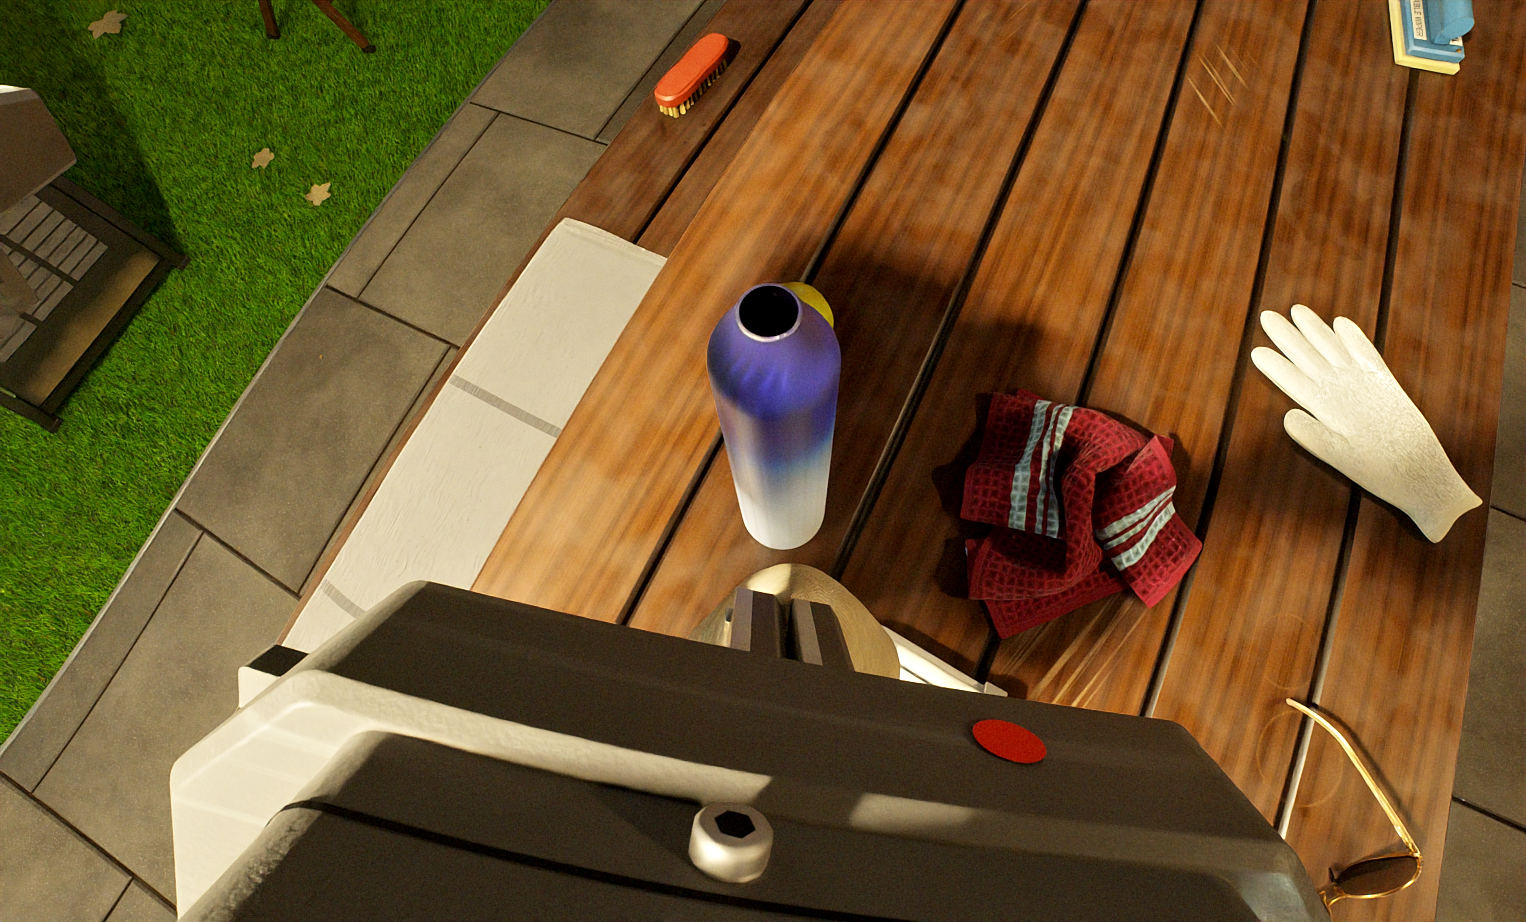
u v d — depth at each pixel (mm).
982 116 744
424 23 1946
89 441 1520
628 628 80
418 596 76
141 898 1178
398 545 913
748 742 64
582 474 623
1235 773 518
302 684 58
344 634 67
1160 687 544
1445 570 561
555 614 80
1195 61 770
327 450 1478
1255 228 687
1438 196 697
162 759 1264
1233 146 724
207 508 1444
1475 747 1181
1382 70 762
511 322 1021
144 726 1286
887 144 734
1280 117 738
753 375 337
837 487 611
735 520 604
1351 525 582
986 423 619
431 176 1722
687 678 73
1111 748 74
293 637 880
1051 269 675
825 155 730
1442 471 569
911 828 59
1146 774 70
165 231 1722
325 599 895
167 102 1913
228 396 1546
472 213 1673
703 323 668
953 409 630
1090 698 544
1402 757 513
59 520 1456
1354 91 751
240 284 1657
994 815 60
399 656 64
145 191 1784
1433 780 506
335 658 61
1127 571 561
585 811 55
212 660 1329
